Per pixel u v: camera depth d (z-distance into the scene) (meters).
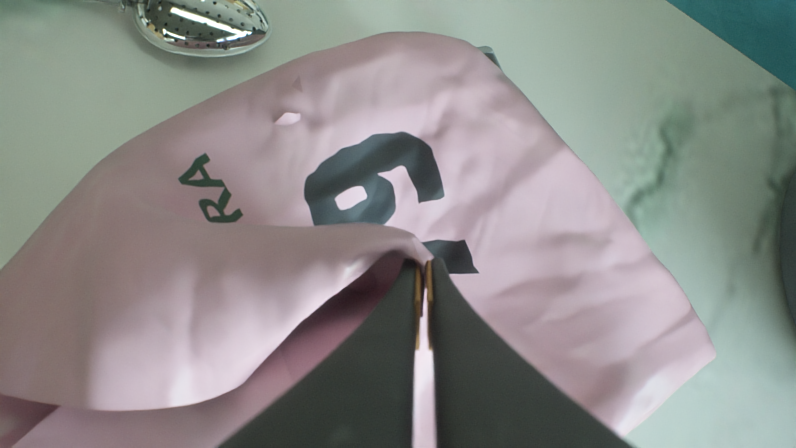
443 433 0.100
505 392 0.106
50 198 0.266
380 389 0.109
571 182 0.267
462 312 0.143
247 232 0.183
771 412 0.353
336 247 0.175
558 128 0.358
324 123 0.246
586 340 0.269
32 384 0.188
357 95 0.250
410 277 0.170
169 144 0.226
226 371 0.185
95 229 0.192
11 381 0.190
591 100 0.370
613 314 0.268
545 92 0.361
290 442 0.092
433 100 0.255
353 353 0.122
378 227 0.181
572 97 0.366
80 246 0.193
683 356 0.275
